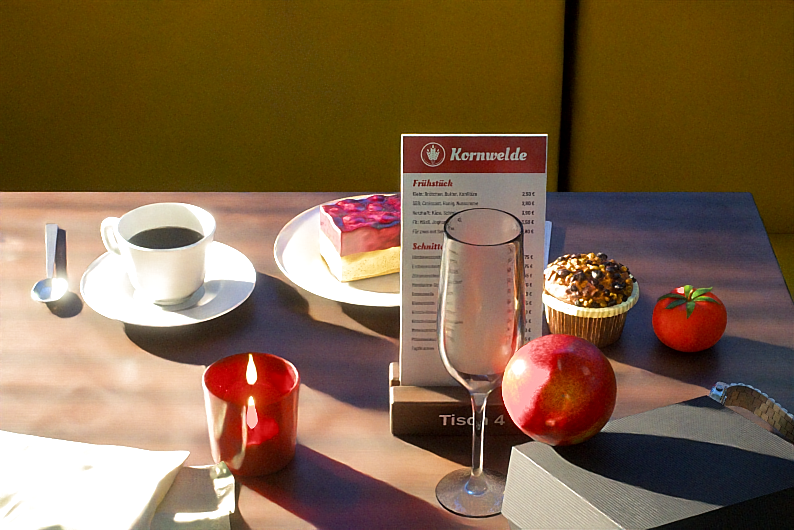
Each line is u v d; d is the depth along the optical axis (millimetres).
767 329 1531
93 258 1618
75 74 2153
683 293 1498
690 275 1604
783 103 2186
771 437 1229
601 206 1709
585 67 2163
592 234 1664
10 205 1699
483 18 2137
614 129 2195
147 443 1386
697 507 1142
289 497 1331
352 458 1372
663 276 1602
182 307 1540
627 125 2194
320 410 1425
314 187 2219
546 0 2126
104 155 2195
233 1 2122
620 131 2197
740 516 1145
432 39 2147
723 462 1199
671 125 2197
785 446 1214
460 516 1315
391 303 1525
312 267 1585
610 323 1491
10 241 1642
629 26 2143
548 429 1209
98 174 2206
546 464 1219
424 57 2156
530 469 1227
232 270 1575
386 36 2144
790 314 1551
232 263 1583
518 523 1244
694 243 1652
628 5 2132
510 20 2137
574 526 1177
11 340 1505
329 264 1591
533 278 1385
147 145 2191
